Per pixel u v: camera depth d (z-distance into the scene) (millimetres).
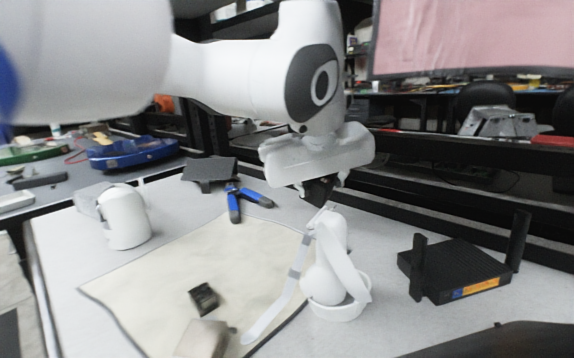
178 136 1553
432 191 646
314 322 351
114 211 510
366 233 533
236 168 828
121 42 121
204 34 914
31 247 582
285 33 311
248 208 675
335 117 414
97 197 657
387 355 303
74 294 434
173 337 343
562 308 342
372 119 3241
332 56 322
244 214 641
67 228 650
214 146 1051
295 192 745
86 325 374
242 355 313
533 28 168
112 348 337
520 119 1558
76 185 944
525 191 645
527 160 507
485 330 299
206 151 1130
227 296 403
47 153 1388
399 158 936
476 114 1953
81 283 457
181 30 878
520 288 377
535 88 2628
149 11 129
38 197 862
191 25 897
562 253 392
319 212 601
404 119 4127
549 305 348
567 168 473
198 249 523
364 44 3746
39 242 598
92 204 655
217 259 489
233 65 315
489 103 2192
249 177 886
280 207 667
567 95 1823
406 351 306
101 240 585
